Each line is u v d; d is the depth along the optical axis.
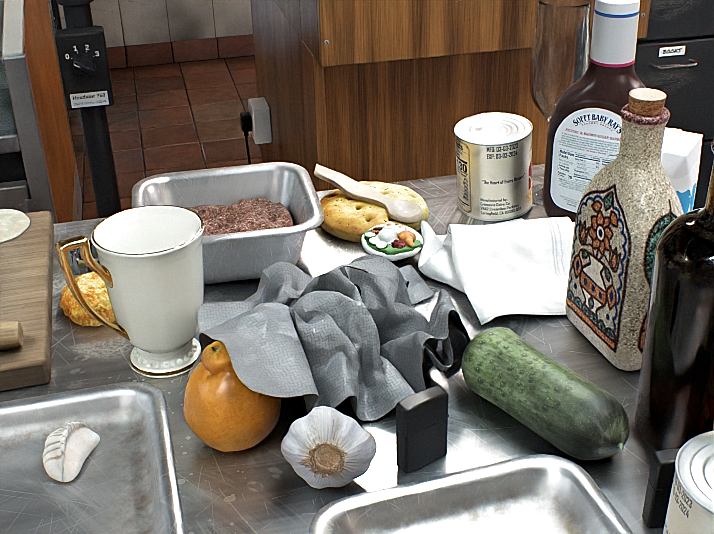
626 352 0.741
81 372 0.778
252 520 0.627
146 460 0.673
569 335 0.809
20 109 1.908
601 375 0.758
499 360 0.698
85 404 0.714
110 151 1.821
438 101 1.708
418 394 0.648
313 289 0.774
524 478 0.634
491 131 0.988
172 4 4.178
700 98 2.400
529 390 0.673
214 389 0.653
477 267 0.861
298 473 0.636
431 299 0.866
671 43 2.307
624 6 0.842
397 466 0.670
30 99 1.904
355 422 0.641
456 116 1.730
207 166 3.258
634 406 0.722
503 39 1.540
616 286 0.727
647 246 0.698
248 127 2.198
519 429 0.702
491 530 0.613
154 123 3.637
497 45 1.543
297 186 0.947
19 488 0.657
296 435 0.629
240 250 0.867
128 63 4.255
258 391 0.634
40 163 1.971
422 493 0.617
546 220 0.916
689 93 2.386
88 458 0.683
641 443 0.685
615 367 0.767
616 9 0.844
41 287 0.853
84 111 1.766
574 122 0.909
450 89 1.702
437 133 1.738
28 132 1.934
